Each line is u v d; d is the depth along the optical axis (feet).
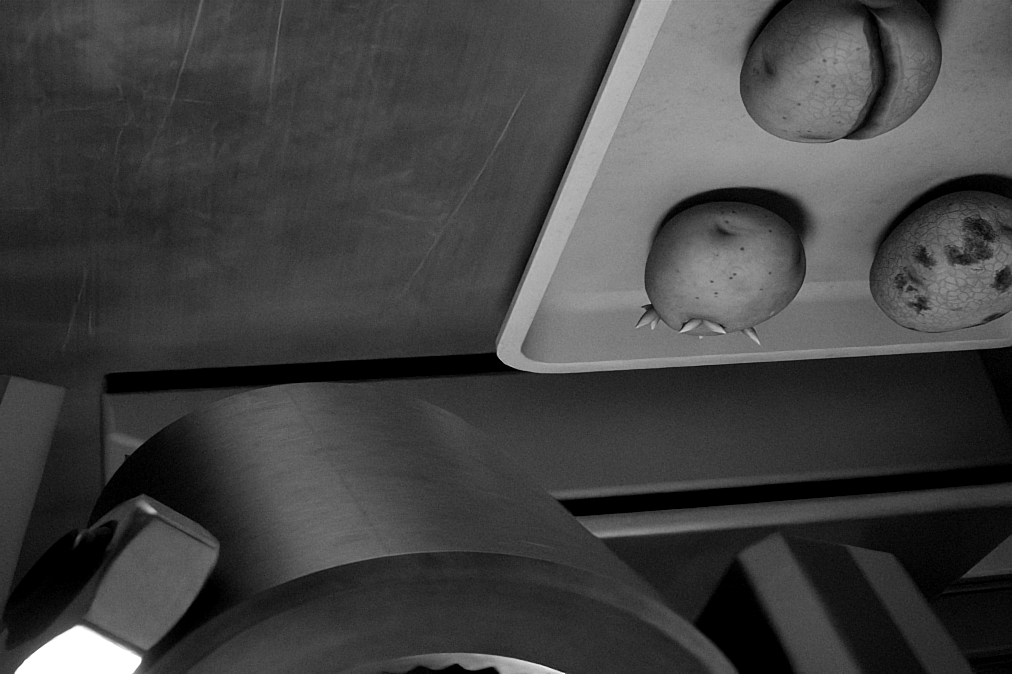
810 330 2.322
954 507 2.327
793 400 2.394
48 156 1.846
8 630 0.301
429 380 2.331
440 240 2.115
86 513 2.701
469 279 2.210
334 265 2.133
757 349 2.299
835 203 2.145
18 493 0.299
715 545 2.313
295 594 0.287
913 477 2.381
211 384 2.338
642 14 1.614
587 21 1.768
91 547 0.300
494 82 1.842
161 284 2.116
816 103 1.720
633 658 0.297
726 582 0.373
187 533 0.298
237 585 0.297
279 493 0.343
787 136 1.783
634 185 2.045
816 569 0.359
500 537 0.306
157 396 2.262
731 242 2.016
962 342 2.356
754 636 0.350
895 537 2.391
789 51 1.698
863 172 2.088
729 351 2.292
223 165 1.909
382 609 0.288
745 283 2.033
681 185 2.059
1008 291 2.105
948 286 2.093
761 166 2.045
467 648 0.292
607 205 2.077
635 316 2.286
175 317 2.193
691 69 1.852
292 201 1.993
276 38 1.723
